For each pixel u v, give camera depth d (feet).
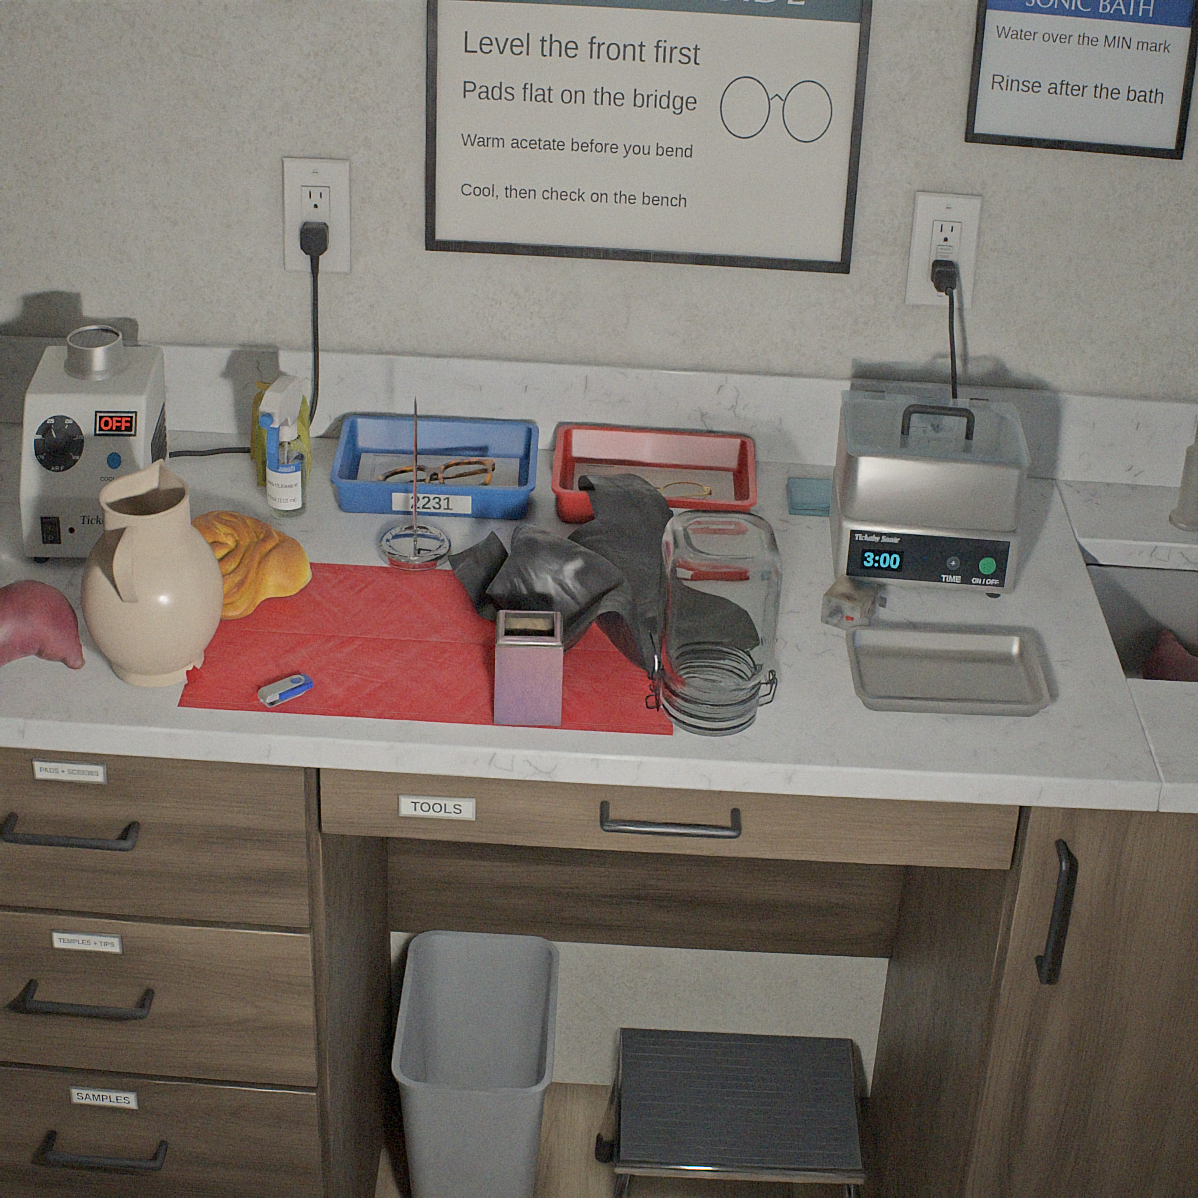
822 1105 8.315
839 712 6.501
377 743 6.260
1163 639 7.605
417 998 8.587
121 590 6.189
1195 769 6.302
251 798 6.441
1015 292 7.651
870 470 6.937
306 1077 6.937
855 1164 8.037
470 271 7.693
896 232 7.566
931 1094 7.759
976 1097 6.963
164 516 6.224
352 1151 7.834
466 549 7.198
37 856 6.573
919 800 6.285
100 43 7.343
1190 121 7.328
